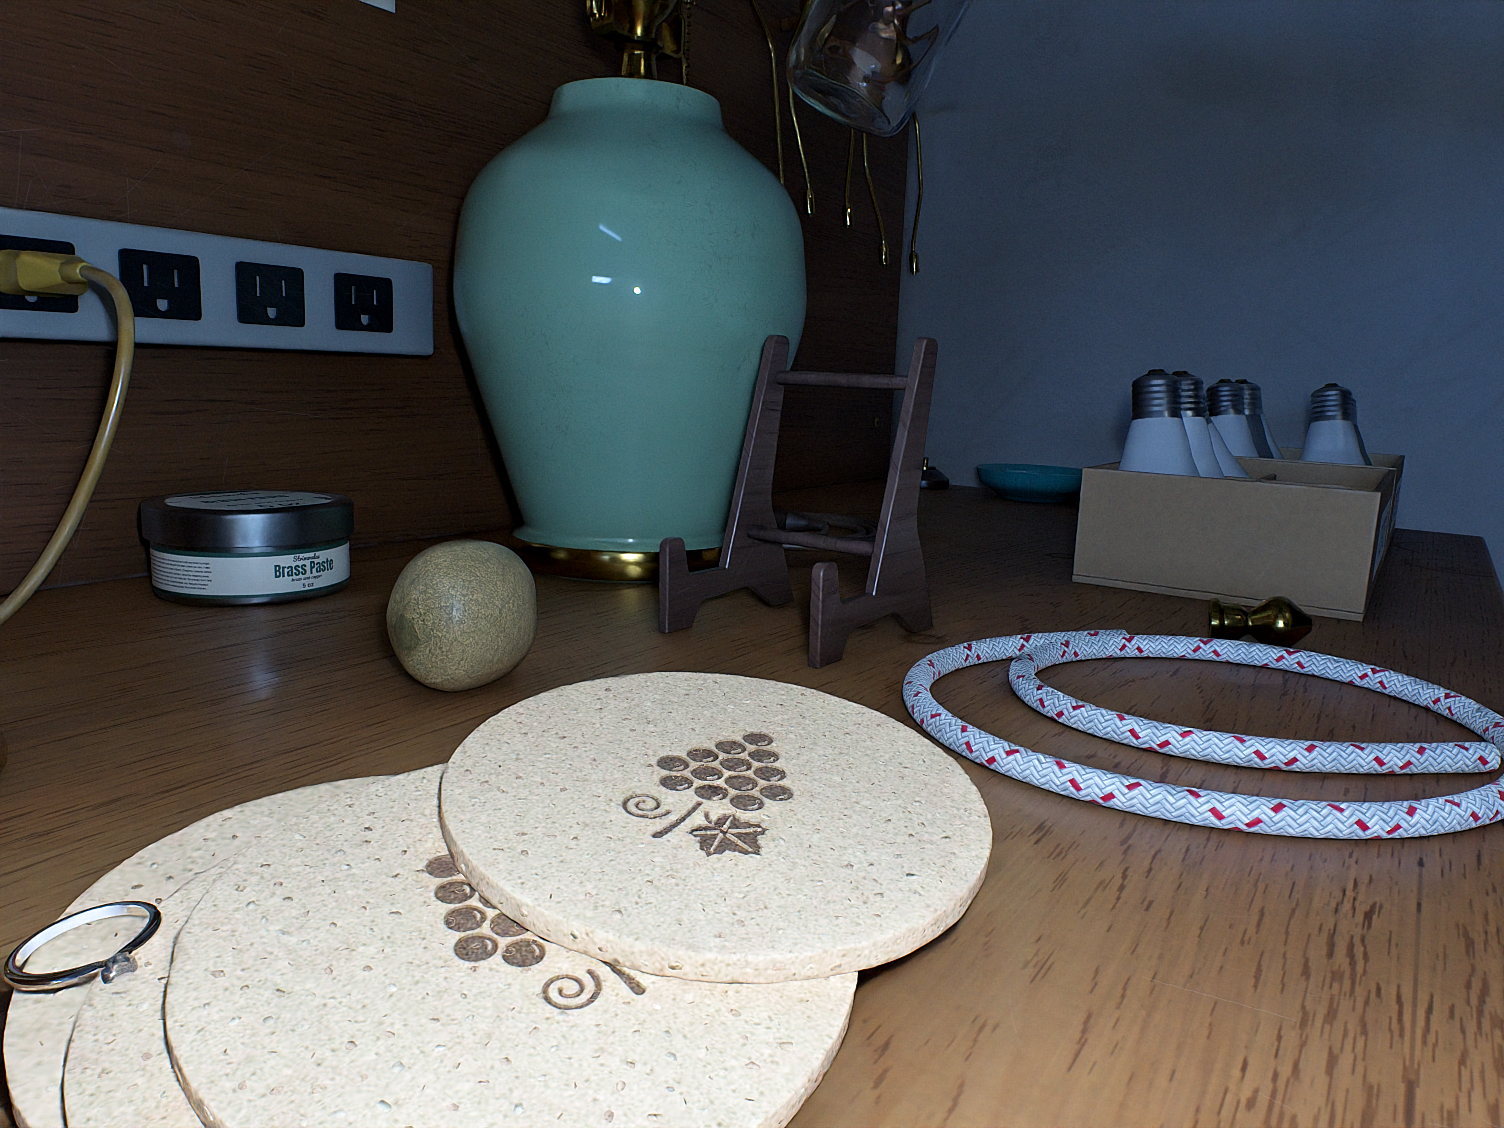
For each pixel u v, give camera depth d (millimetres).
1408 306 890
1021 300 1069
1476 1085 160
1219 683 380
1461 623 503
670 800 188
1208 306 975
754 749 210
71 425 447
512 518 673
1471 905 218
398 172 567
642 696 228
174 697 316
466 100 599
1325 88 901
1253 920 209
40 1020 144
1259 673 396
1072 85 1014
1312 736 325
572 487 504
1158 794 254
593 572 510
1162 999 180
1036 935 200
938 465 1142
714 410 497
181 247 440
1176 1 955
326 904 158
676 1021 143
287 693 325
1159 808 253
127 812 236
